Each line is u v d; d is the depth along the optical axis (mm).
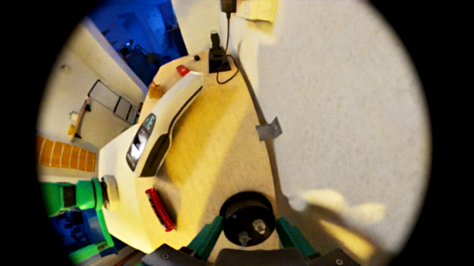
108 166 200
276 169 177
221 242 117
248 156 156
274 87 122
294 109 95
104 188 125
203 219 129
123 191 181
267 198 139
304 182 93
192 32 457
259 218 92
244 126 169
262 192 142
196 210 133
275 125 148
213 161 154
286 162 136
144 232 150
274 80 115
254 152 158
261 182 146
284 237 58
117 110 671
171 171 149
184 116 175
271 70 111
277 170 172
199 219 129
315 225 61
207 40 598
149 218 120
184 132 166
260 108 204
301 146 96
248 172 150
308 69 52
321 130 62
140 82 805
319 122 62
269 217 92
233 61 226
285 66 80
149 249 128
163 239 109
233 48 270
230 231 88
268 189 143
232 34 213
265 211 94
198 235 57
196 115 175
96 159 345
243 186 145
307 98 69
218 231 75
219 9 224
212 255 106
